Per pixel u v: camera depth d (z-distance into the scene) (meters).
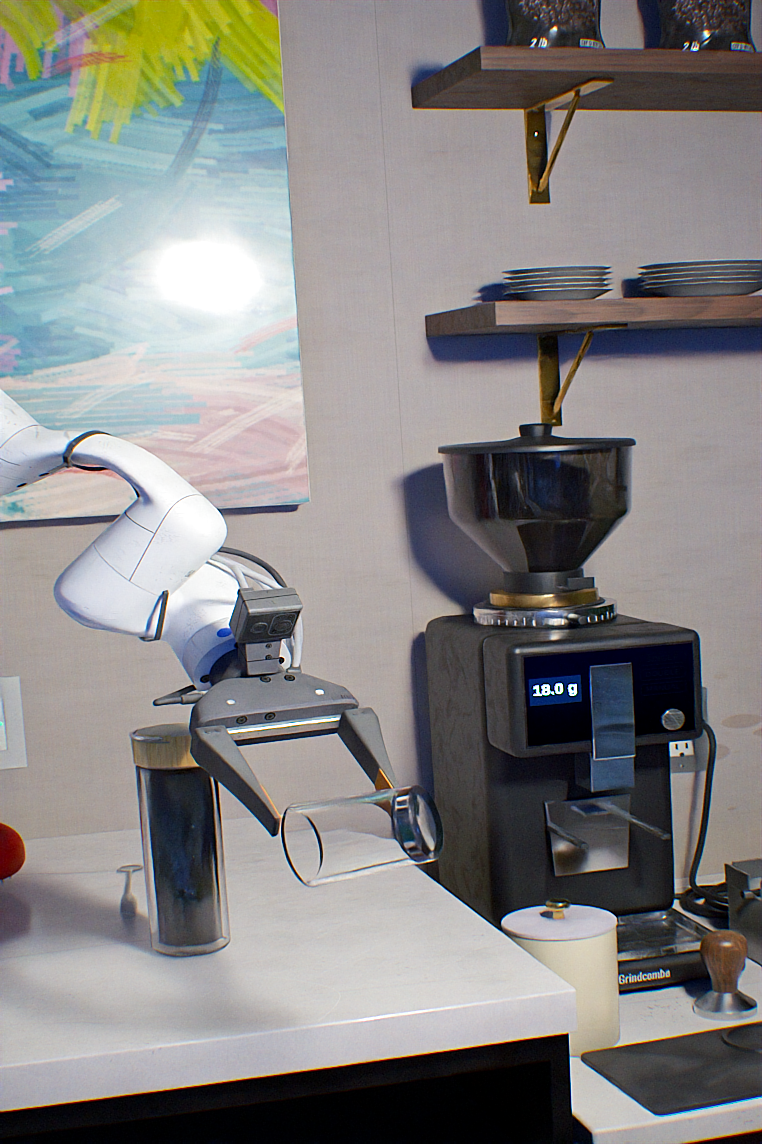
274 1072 1.316
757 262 1.926
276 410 1.935
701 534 2.134
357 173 1.978
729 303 1.864
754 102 2.028
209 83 1.880
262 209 1.909
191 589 1.399
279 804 2.025
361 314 1.995
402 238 1.999
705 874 2.180
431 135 1.996
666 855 1.882
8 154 1.832
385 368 2.009
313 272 1.975
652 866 1.877
